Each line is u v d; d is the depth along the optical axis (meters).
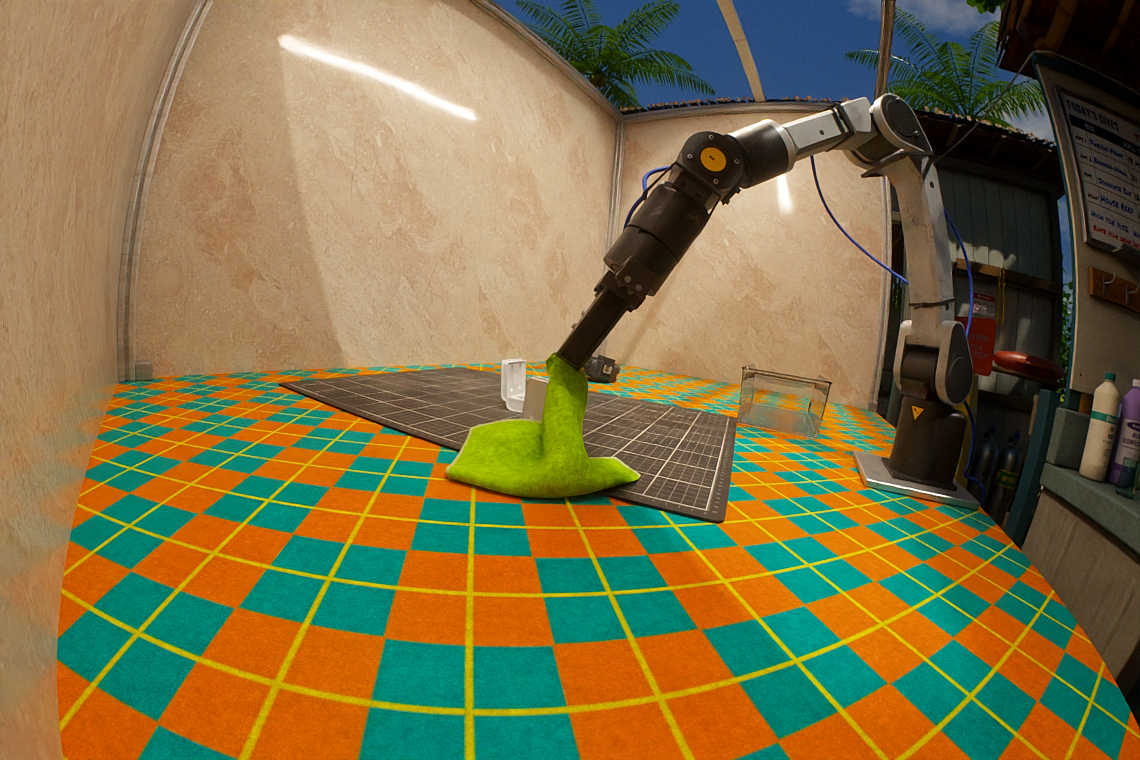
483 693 0.111
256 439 0.305
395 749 0.082
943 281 0.292
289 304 0.630
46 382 0.099
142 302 0.413
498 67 0.885
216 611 0.112
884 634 0.125
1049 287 1.167
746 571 0.196
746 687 0.113
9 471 0.052
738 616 0.157
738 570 0.198
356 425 0.395
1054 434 0.431
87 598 0.079
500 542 0.216
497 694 0.111
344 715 0.089
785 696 0.104
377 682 0.107
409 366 0.862
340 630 0.127
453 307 0.949
